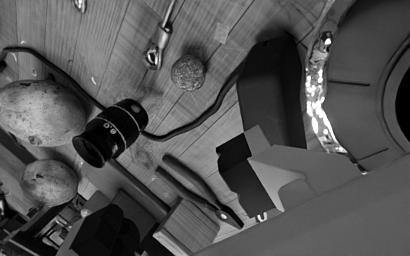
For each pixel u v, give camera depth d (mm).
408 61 94
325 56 108
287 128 184
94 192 597
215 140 315
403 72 97
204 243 402
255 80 185
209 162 344
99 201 550
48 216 2126
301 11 194
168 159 367
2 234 5915
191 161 361
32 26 351
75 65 356
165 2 240
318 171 50
